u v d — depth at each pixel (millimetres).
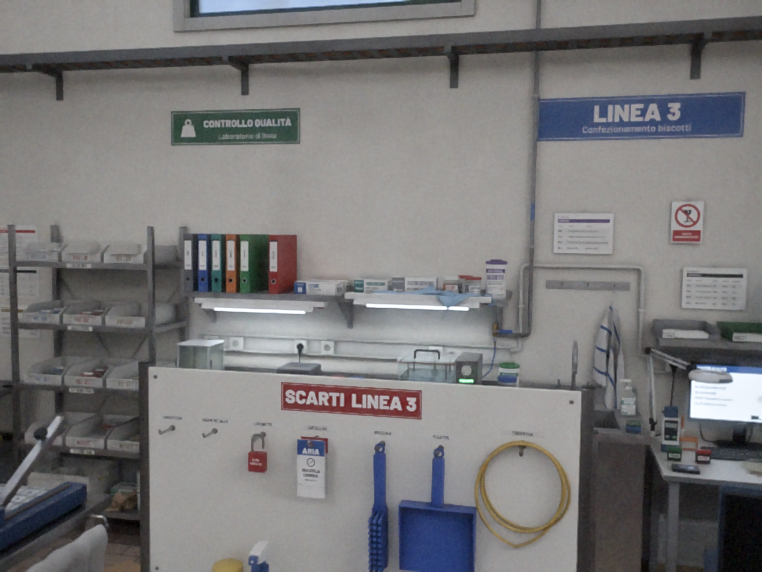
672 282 3712
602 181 3752
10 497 2179
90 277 4465
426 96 3923
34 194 4509
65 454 4590
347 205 4067
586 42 3572
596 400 3823
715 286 3657
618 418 3515
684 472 3184
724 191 3627
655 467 3712
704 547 3768
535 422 1406
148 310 3951
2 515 2134
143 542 1621
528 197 3841
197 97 4221
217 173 4228
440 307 3606
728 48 3577
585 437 1387
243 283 3913
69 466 4532
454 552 1437
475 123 3875
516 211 3861
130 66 4244
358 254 4073
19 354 4619
